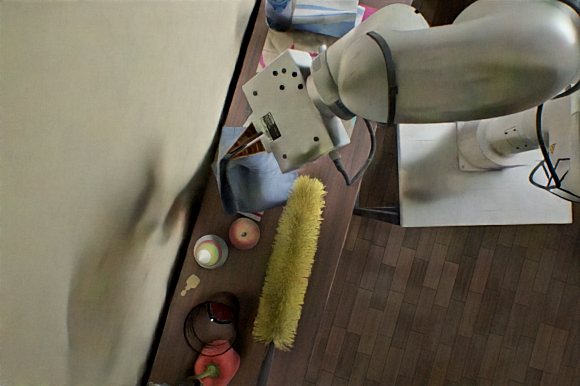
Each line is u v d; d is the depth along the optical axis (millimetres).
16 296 258
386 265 1460
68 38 236
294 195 610
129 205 401
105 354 457
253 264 664
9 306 253
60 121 251
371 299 1455
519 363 1443
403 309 1453
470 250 1462
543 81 217
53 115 242
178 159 521
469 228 1465
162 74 389
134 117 355
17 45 199
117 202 371
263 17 682
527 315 1451
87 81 267
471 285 1456
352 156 671
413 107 252
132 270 467
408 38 233
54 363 338
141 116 369
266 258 664
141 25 319
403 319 1451
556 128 483
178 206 587
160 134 430
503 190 722
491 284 1456
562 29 209
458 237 1464
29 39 206
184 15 401
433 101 244
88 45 257
